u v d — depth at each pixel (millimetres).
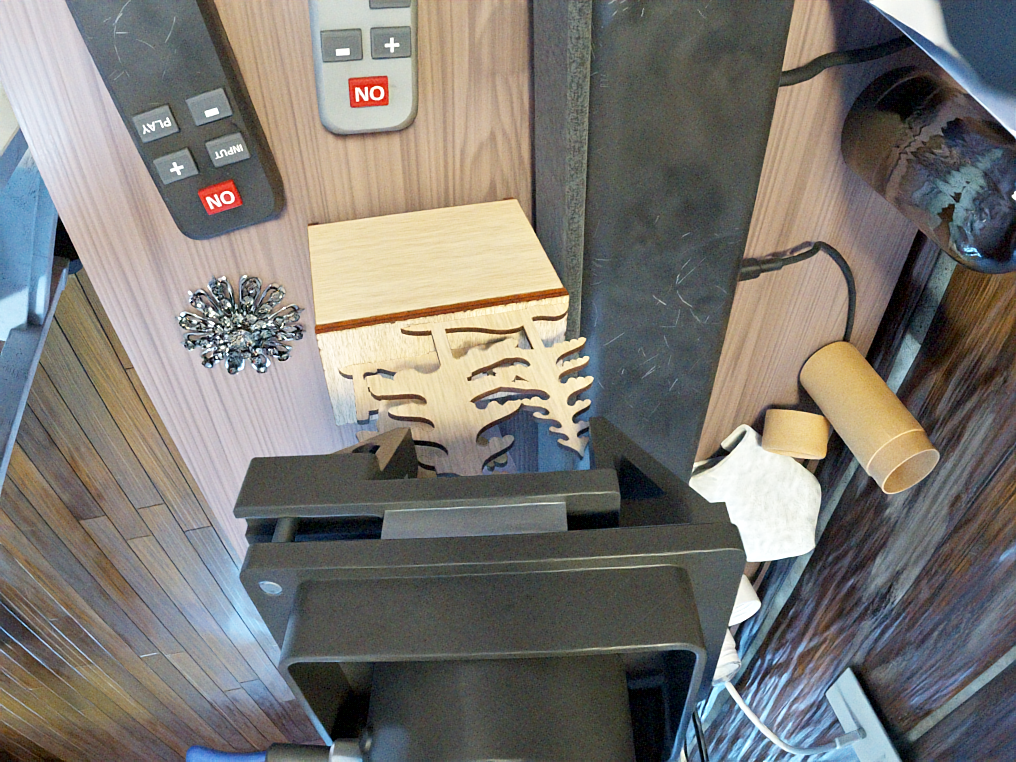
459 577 142
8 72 225
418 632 133
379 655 129
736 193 274
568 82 234
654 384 342
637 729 172
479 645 129
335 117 256
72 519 1250
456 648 129
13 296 689
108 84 225
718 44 227
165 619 1552
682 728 151
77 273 923
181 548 1388
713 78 236
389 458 181
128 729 1910
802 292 418
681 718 148
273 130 271
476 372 241
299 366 358
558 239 288
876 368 547
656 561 139
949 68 235
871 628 604
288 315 328
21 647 1498
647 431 367
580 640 129
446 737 119
